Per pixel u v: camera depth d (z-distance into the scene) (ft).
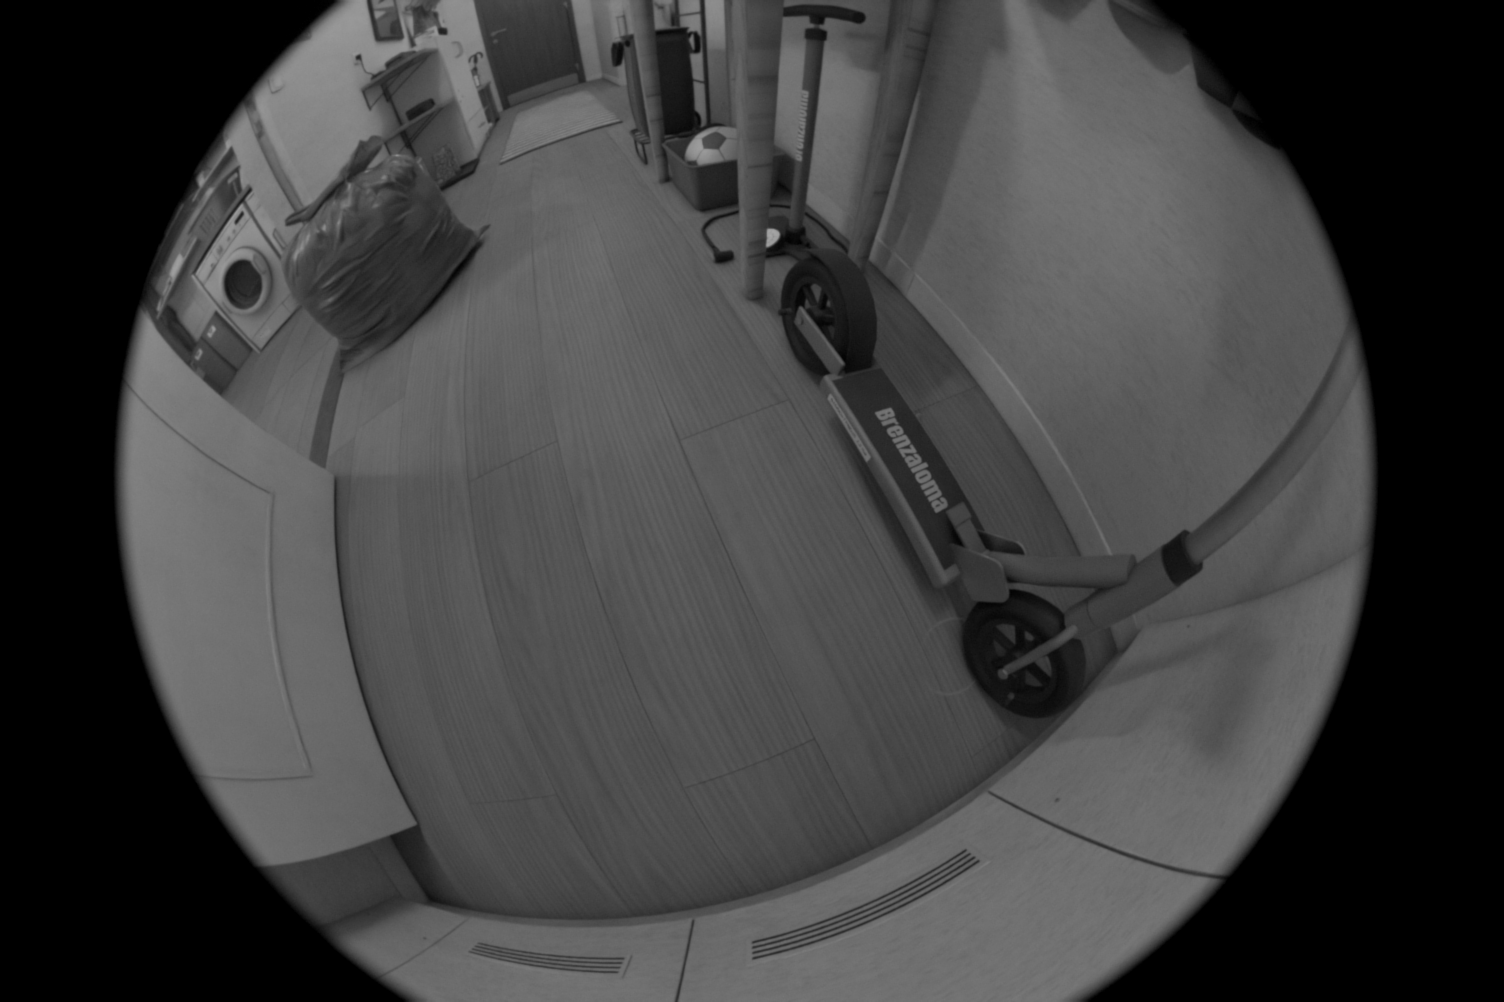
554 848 1.104
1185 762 0.345
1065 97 0.617
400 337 2.404
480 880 0.904
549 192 3.258
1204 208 0.374
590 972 0.405
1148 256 0.759
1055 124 0.769
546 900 0.927
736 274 2.480
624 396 2.069
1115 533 1.418
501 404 2.065
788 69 1.954
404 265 2.020
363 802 0.741
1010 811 0.806
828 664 1.538
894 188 1.954
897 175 1.859
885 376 1.790
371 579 1.598
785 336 2.240
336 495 1.809
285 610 0.956
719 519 1.798
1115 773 0.589
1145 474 1.161
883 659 1.539
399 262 1.955
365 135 1.877
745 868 1.124
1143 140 0.443
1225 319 0.517
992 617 1.288
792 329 2.088
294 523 1.270
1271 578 0.420
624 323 2.296
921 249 2.061
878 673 1.515
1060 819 0.593
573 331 2.283
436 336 2.359
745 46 0.869
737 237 2.678
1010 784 0.964
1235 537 0.657
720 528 1.781
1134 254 0.821
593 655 1.539
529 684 1.464
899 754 1.354
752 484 1.867
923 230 1.952
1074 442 1.570
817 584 1.680
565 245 2.723
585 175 3.386
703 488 1.858
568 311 2.364
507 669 1.483
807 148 1.831
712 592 1.666
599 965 0.459
